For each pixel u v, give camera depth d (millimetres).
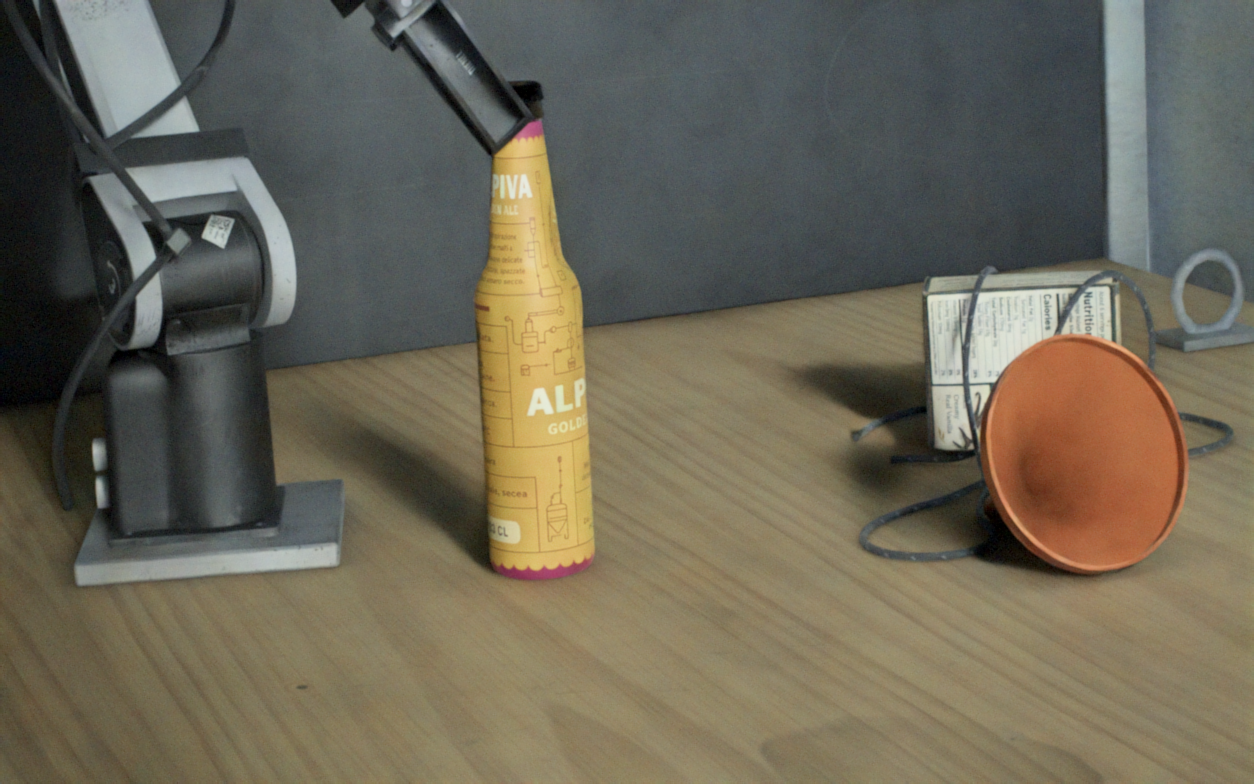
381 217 2068
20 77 1966
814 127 2169
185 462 1585
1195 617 1394
